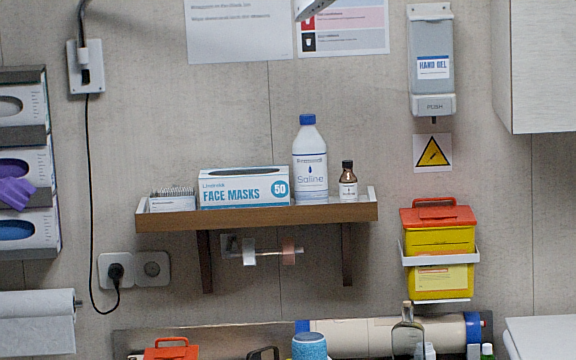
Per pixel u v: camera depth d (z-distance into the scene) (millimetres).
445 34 3897
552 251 4058
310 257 4051
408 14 3834
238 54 3908
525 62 3558
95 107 3939
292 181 3997
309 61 3918
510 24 3537
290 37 3899
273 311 4087
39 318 3986
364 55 3916
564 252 4059
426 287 3909
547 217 4034
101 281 4047
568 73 3566
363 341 3948
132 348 4082
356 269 4062
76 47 3869
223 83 3928
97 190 3995
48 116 3921
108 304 4075
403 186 4006
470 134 3974
